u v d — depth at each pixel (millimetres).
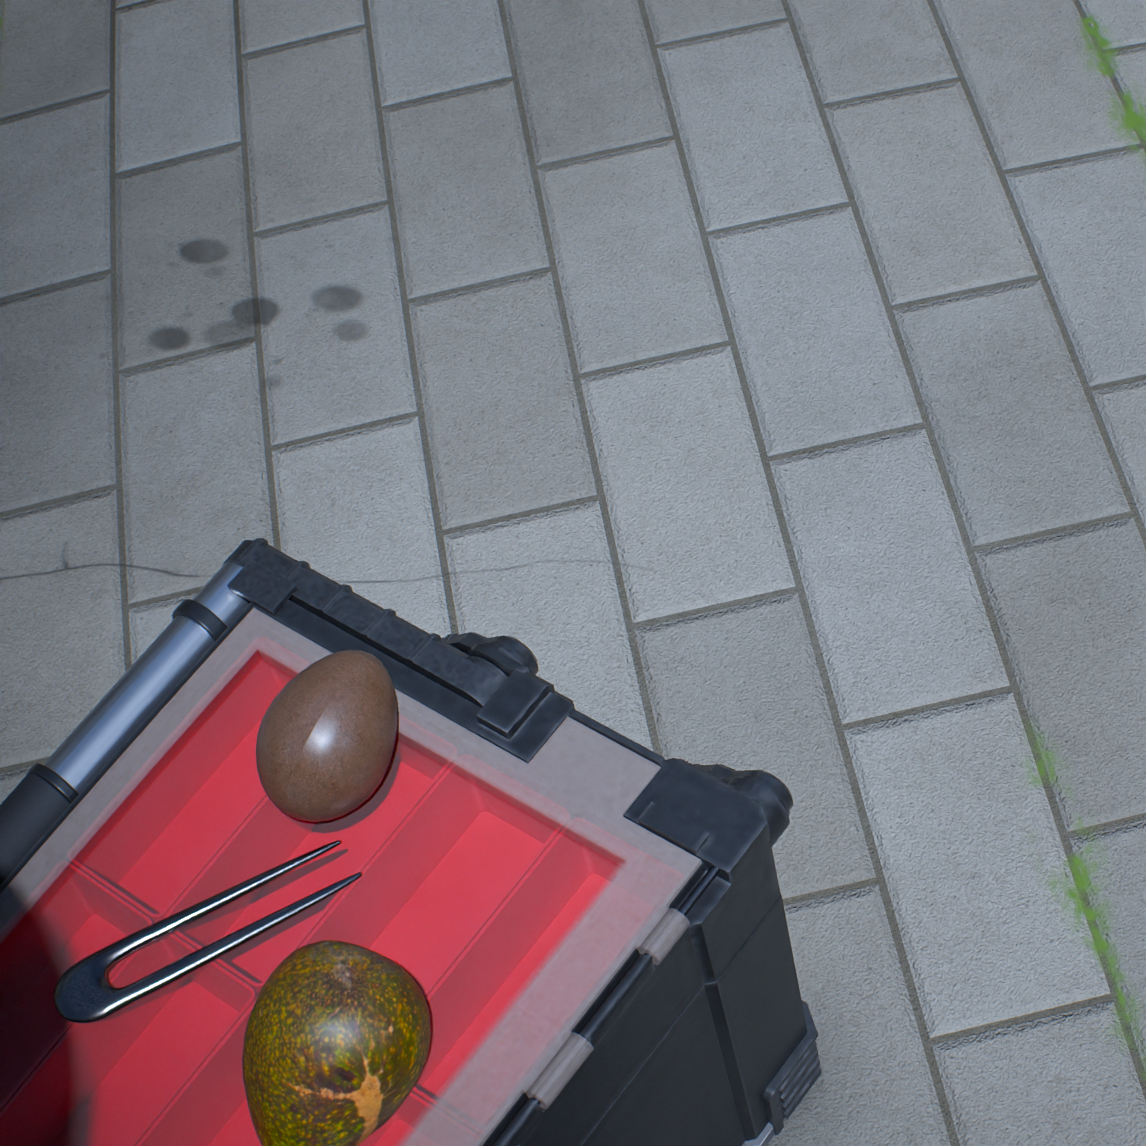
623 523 1463
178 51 1764
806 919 1296
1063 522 1444
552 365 1543
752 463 1485
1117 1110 1219
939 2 1733
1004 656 1390
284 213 1646
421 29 1754
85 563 1471
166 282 1614
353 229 1630
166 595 1452
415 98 1708
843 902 1301
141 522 1488
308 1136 935
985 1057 1242
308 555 1463
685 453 1492
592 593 1433
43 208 1671
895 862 1314
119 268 1626
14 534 1489
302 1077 925
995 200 1607
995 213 1600
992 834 1321
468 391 1534
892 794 1340
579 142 1666
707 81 1696
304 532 1474
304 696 1041
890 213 1605
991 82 1678
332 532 1473
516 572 1446
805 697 1381
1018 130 1647
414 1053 944
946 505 1457
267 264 1617
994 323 1541
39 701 1410
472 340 1560
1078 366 1516
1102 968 1268
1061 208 1600
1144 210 1595
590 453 1497
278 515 1484
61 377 1568
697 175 1638
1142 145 1632
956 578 1424
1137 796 1330
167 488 1503
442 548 1460
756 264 1585
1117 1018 1251
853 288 1566
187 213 1654
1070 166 1623
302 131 1696
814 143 1650
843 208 1611
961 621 1406
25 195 1681
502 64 1723
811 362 1531
